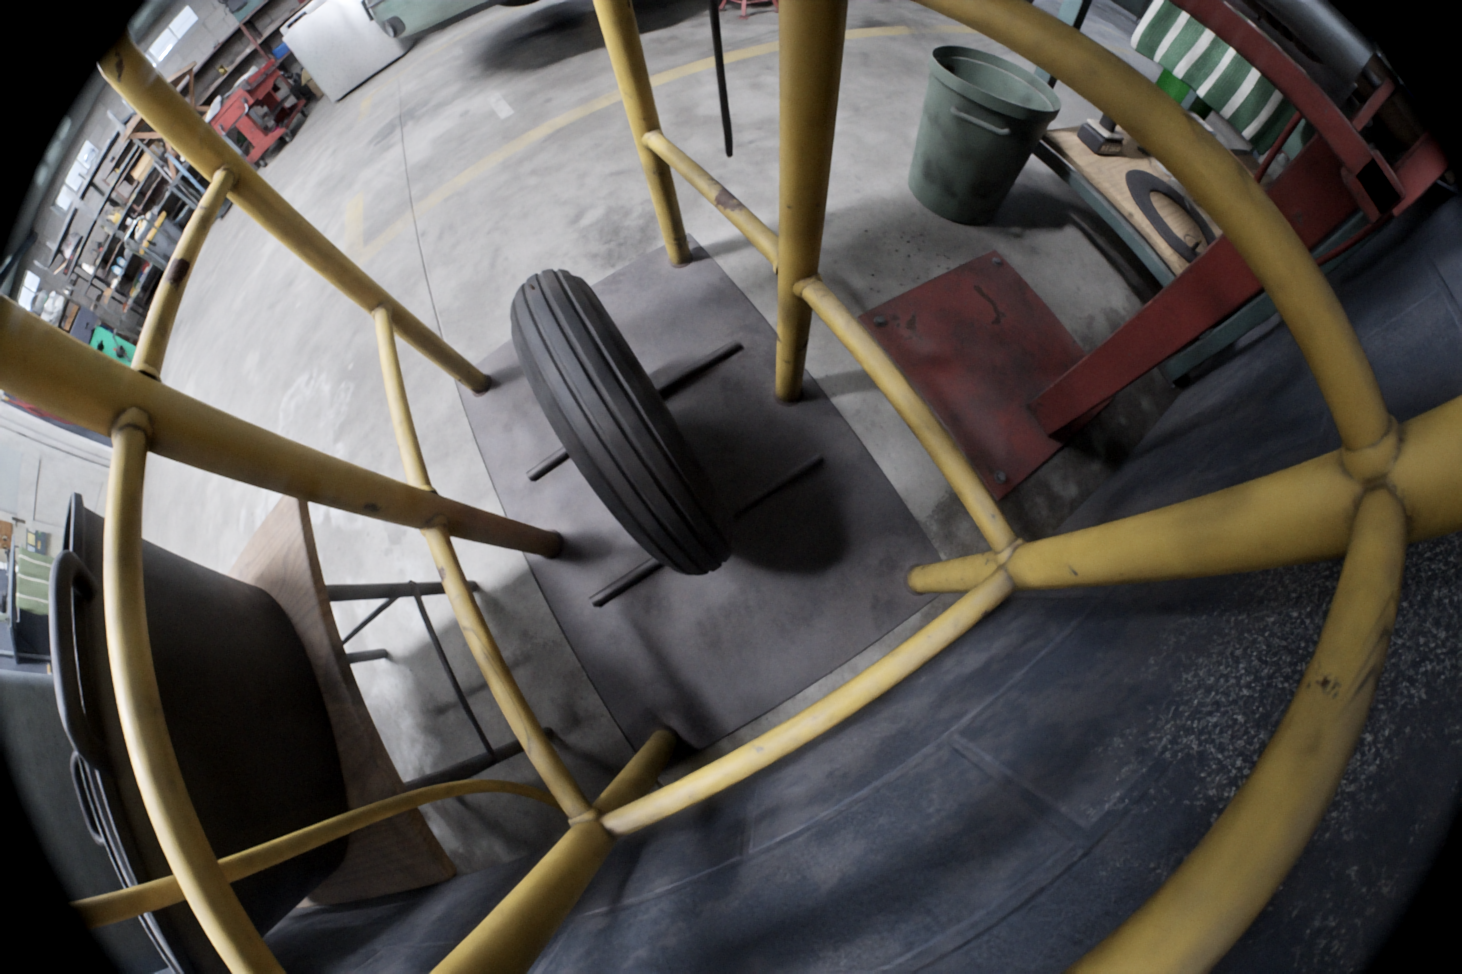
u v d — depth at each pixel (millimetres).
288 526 299
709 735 614
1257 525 103
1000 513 353
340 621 681
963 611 339
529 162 900
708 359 711
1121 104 72
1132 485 518
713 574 661
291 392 818
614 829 316
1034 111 444
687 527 368
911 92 900
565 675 646
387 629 674
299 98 1632
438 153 978
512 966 134
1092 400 528
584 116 934
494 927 155
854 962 145
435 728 634
